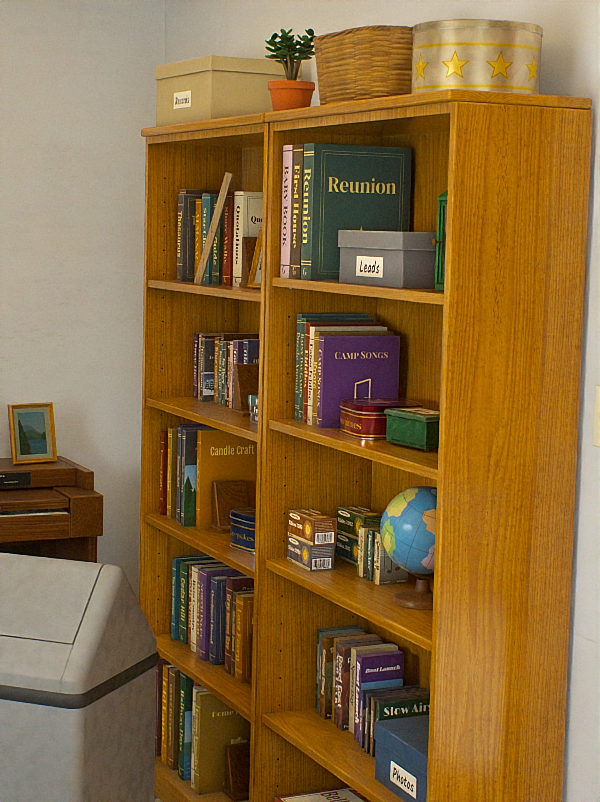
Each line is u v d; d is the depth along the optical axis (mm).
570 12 2979
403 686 3438
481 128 2805
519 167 2847
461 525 2878
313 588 3362
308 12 3997
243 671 3932
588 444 2958
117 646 3254
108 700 3231
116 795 3294
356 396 3454
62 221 4849
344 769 3271
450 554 2874
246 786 4078
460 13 3335
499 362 2874
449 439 2847
